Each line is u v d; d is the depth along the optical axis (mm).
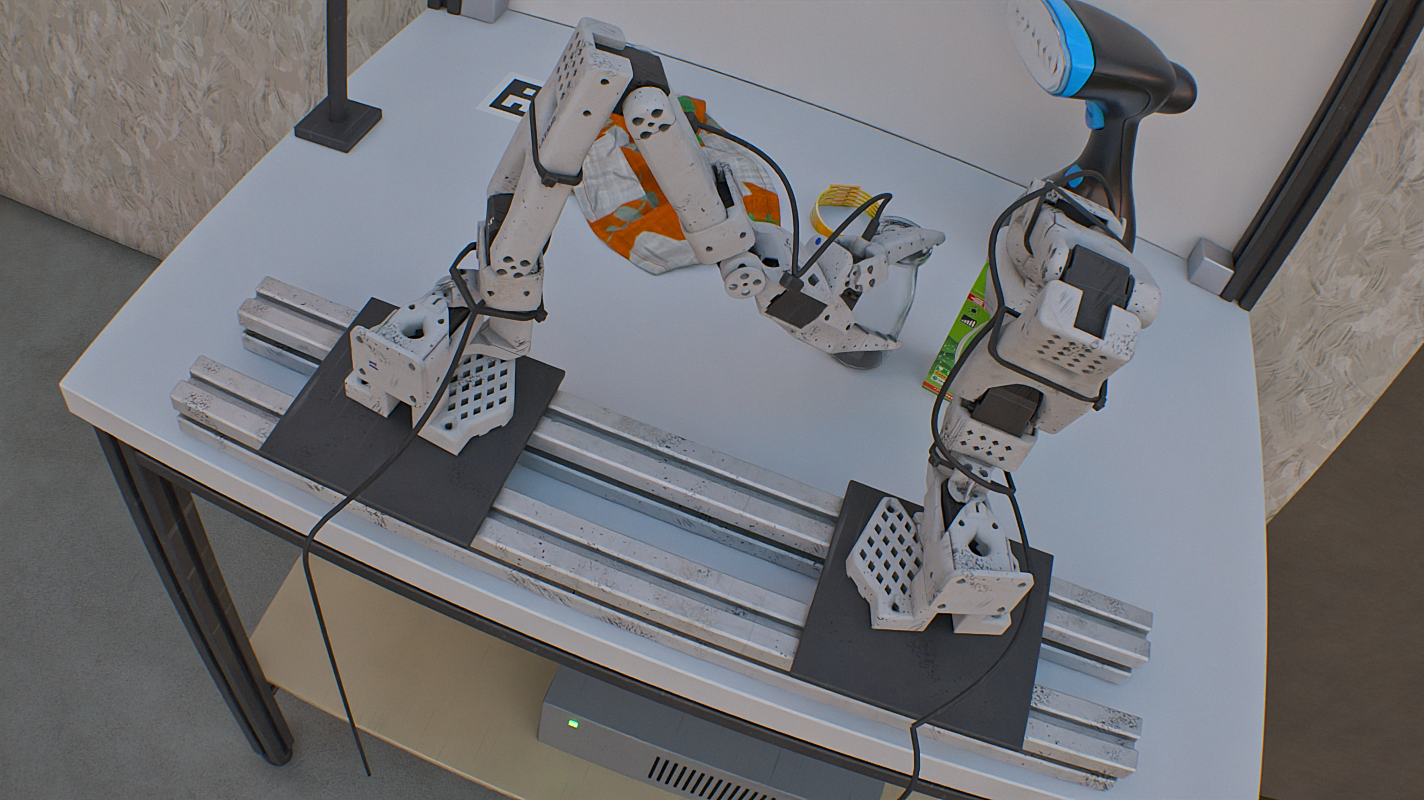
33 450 1462
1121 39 711
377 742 1319
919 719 553
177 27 1343
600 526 619
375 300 688
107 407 641
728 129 963
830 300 639
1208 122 876
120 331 684
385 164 847
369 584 1216
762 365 781
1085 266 462
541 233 548
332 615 1179
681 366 765
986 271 730
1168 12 813
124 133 1548
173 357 680
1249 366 907
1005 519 732
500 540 600
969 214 954
